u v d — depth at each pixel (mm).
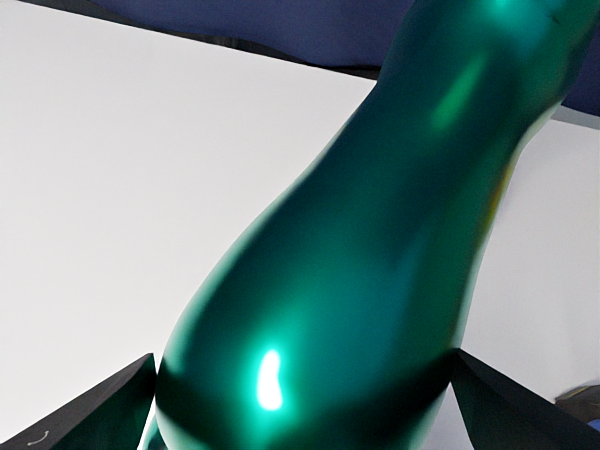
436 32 152
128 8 387
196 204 309
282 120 358
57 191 302
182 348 94
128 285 274
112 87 355
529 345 283
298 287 92
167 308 269
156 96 356
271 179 327
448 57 141
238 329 89
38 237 283
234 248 110
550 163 367
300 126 357
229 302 94
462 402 99
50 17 389
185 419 88
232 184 321
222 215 307
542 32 143
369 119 130
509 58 141
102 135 330
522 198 344
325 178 114
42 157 314
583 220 340
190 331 95
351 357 86
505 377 89
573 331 292
